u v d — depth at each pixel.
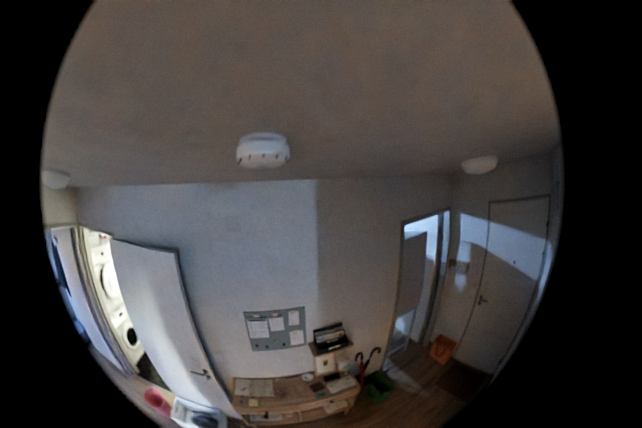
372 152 0.505
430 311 1.609
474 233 1.246
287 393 0.776
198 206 1.024
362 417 0.633
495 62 0.064
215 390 0.673
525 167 0.535
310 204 1.206
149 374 0.594
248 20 0.087
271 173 0.827
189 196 1.014
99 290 0.610
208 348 0.884
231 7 0.072
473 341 0.682
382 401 0.771
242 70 0.141
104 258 0.957
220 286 1.001
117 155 0.262
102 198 0.750
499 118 0.164
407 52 0.112
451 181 1.668
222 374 0.857
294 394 0.766
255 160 0.314
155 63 0.092
